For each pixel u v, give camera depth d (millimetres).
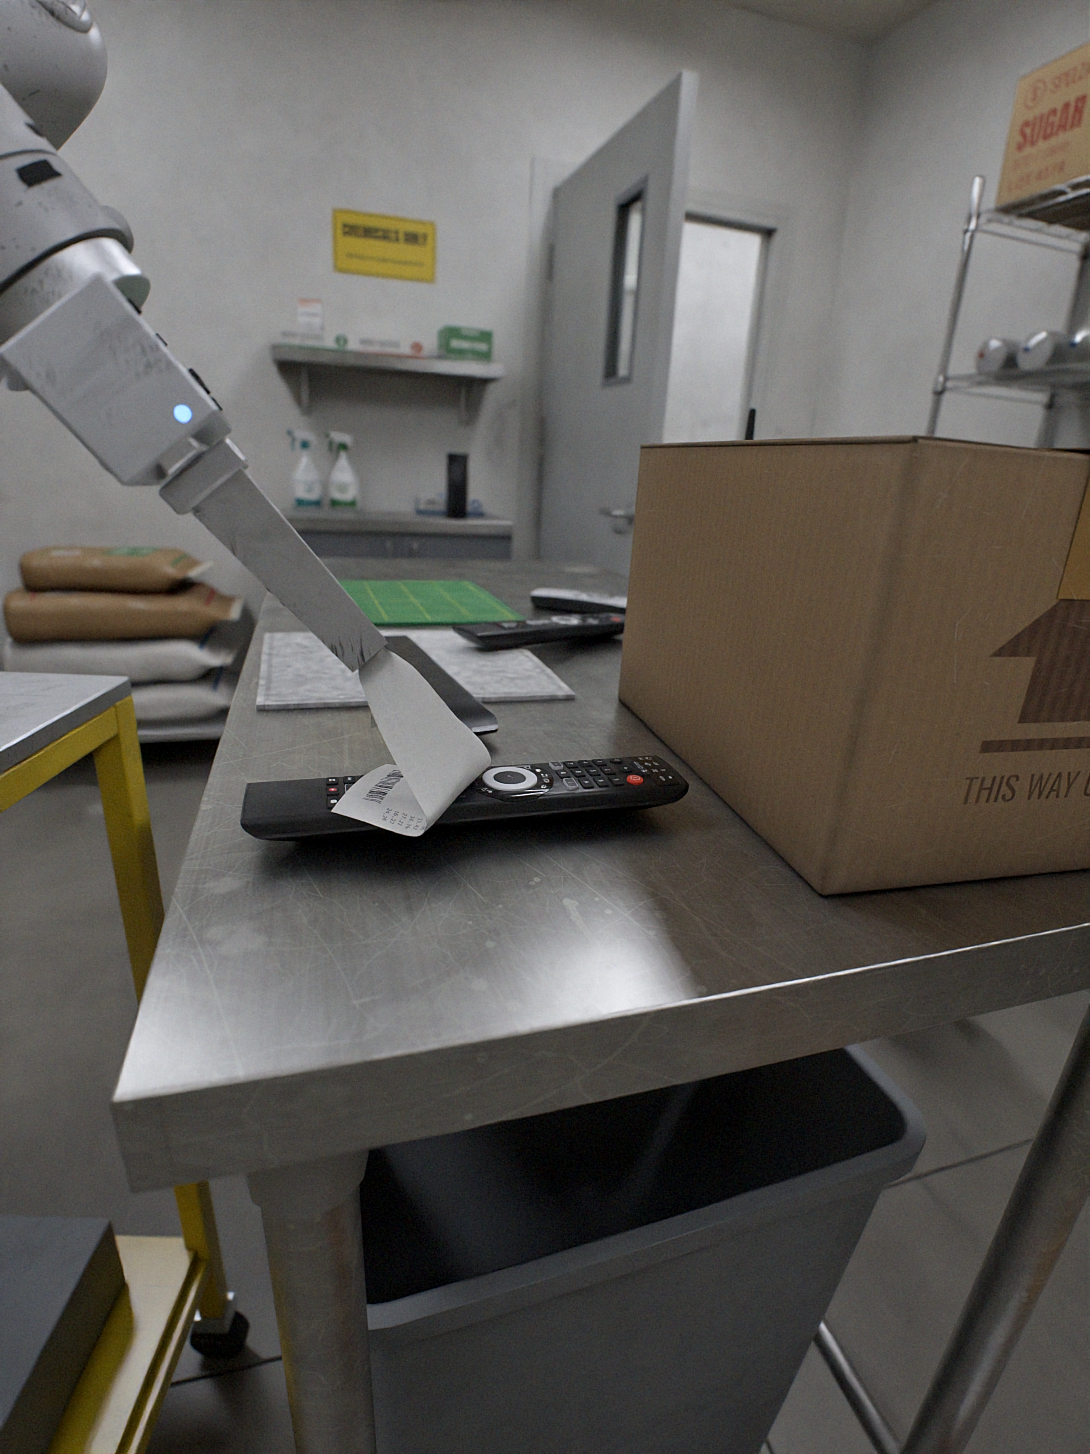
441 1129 247
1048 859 357
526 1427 563
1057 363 1775
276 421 2591
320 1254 292
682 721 476
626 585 1197
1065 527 292
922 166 2540
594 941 292
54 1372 648
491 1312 457
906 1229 1116
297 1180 270
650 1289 537
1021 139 1732
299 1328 306
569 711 565
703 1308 577
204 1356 902
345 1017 245
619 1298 528
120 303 232
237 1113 221
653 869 348
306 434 2502
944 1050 1489
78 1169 1132
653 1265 524
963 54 2338
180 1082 214
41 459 2419
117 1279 764
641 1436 639
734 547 401
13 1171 1119
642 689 546
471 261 2597
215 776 418
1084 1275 1052
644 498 531
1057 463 281
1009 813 340
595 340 2351
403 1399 490
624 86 2541
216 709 2446
